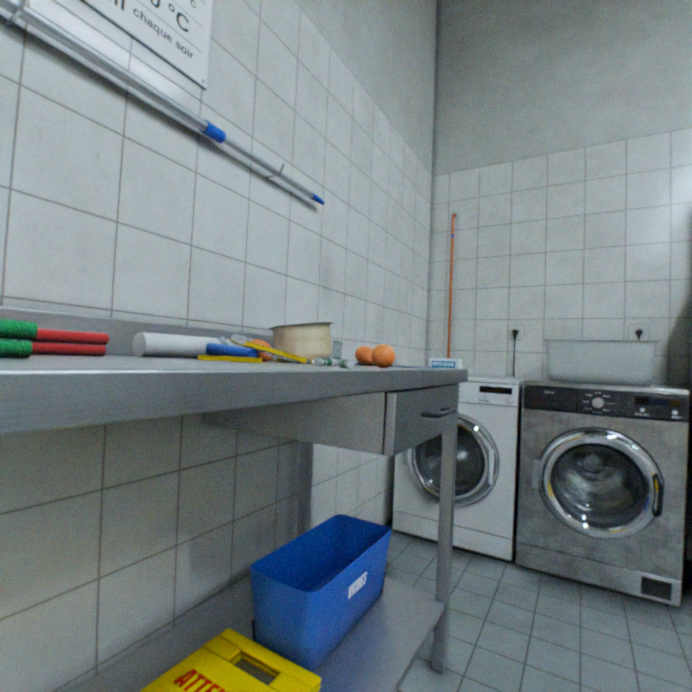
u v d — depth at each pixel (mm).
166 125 976
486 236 2509
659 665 1180
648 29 2105
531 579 1667
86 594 837
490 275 2487
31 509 748
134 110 903
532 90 2404
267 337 1269
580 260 2235
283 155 1363
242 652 897
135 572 934
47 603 772
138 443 936
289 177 1395
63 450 796
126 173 893
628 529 1517
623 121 2154
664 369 2018
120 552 902
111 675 822
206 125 1026
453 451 1147
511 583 1631
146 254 942
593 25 2244
